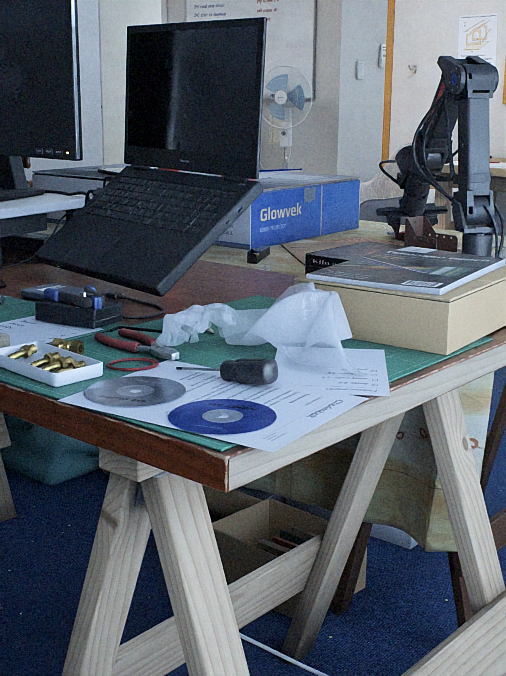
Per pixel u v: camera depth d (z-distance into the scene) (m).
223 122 1.756
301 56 6.615
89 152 3.602
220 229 1.676
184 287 1.795
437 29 5.021
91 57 3.536
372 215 4.082
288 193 2.335
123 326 1.478
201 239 1.658
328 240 2.402
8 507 2.594
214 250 2.246
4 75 2.007
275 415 1.090
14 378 1.230
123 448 1.089
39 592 2.222
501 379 3.849
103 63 8.069
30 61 1.953
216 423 1.064
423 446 1.811
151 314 1.567
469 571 1.634
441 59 2.043
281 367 1.283
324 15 6.449
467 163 1.998
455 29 4.957
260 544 2.244
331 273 1.462
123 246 1.766
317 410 1.112
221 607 1.193
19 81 1.983
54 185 2.618
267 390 1.183
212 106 1.775
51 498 2.721
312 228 2.439
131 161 1.987
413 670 1.431
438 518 1.784
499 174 4.298
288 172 2.680
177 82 1.845
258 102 1.681
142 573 2.311
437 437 1.625
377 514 1.918
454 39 4.971
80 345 1.329
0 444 2.585
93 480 2.846
